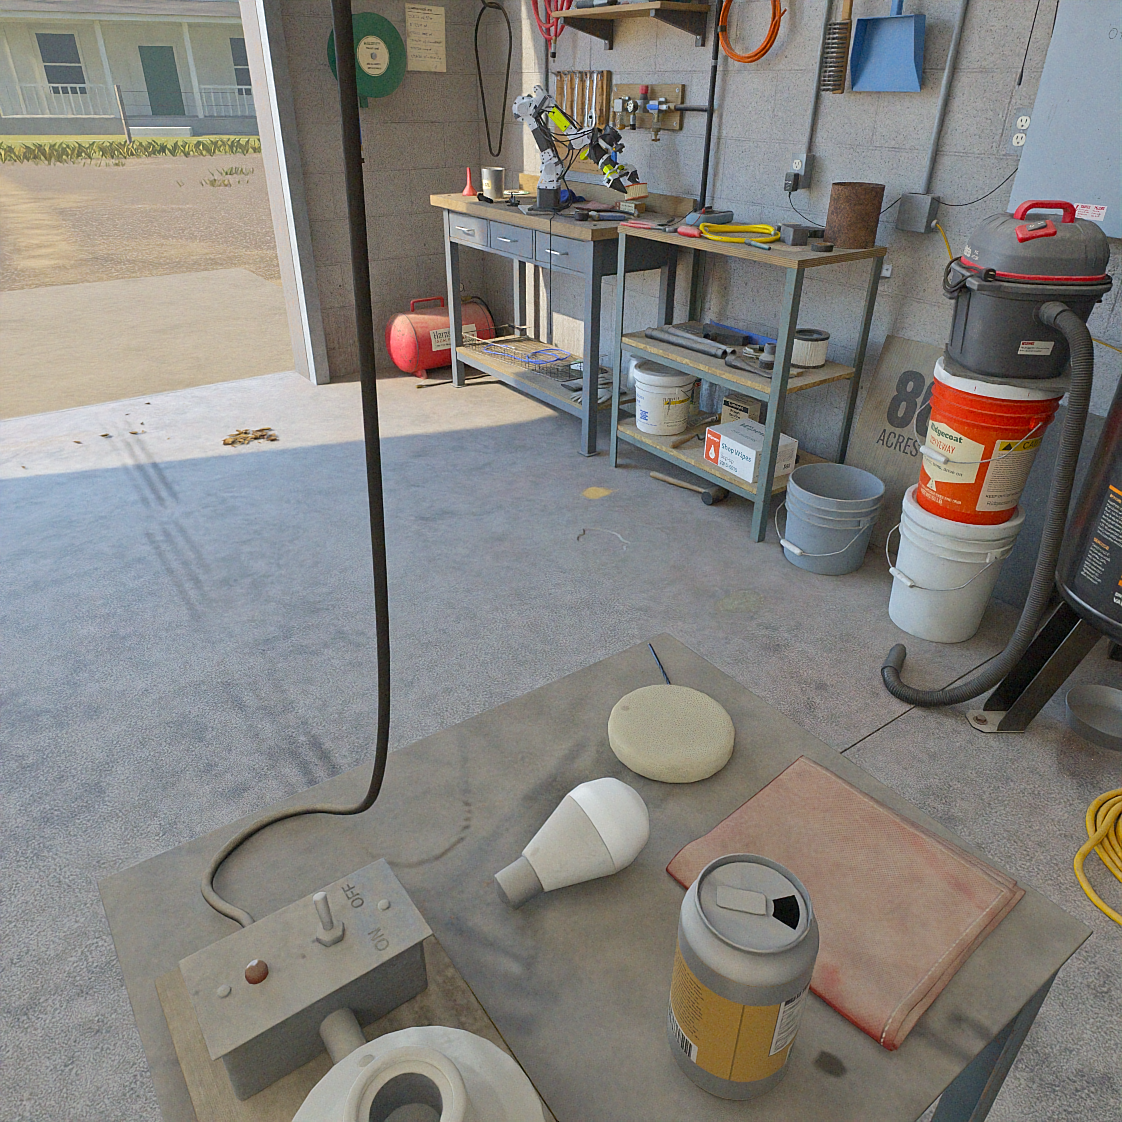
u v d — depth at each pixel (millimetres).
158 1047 450
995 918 523
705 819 593
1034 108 2002
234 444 3465
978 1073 620
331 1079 366
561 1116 421
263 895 534
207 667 2144
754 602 2437
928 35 2305
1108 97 1875
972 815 1731
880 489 2550
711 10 2861
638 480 3188
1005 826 1706
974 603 2198
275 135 3650
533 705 701
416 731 1940
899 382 2634
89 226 8684
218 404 3893
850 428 2805
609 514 2925
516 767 637
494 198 3639
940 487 2092
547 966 493
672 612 2389
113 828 1679
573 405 3379
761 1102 428
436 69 3945
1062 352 1855
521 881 516
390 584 2508
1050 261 1750
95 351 4636
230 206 10191
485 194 3645
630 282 3595
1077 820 1722
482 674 2130
